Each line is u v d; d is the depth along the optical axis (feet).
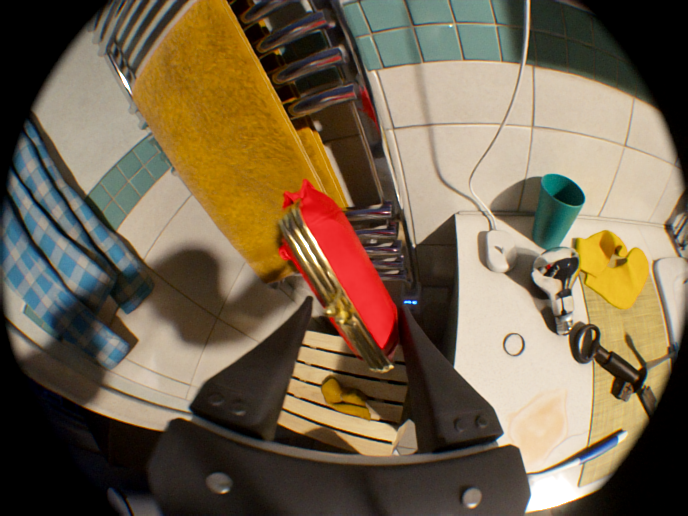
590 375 0.405
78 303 0.523
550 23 0.219
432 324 2.590
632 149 0.329
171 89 0.554
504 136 0.730
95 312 0.653
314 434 1.548
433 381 0.233
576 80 0.340
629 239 0.549
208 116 0.671
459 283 0.923
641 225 0.509
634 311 0.377
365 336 0.336
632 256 0.492
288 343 0.286
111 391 0.669
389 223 1.083
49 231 0.351
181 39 0.368
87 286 0.581
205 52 0.432
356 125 0.931
